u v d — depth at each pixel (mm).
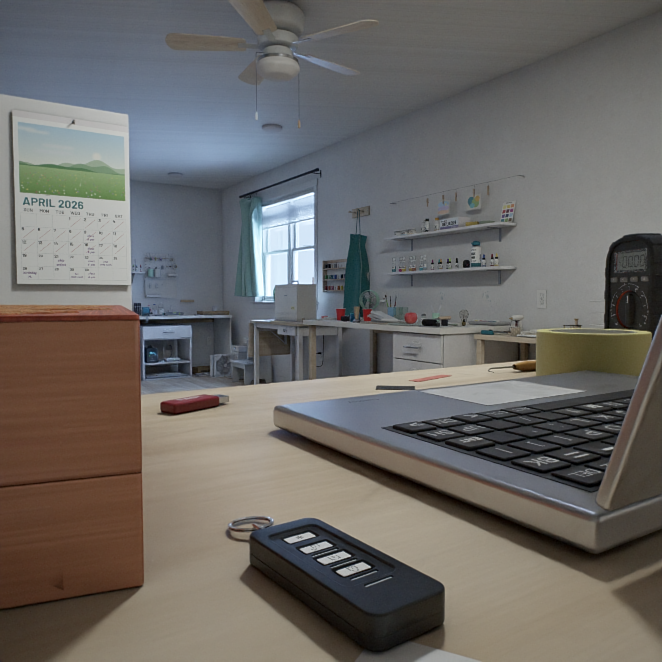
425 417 326
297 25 2918
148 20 3091
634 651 136
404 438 277
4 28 3181
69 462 158
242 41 2938
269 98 4306
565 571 176
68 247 1538
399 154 4770
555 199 3546
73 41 3344
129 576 165
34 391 154
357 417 326
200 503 234
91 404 159
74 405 158
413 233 4503
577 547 186
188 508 229
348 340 5468
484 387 432
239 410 427
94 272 1575
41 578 157
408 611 138
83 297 1570
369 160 5115
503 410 339
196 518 219
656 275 686
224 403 455
